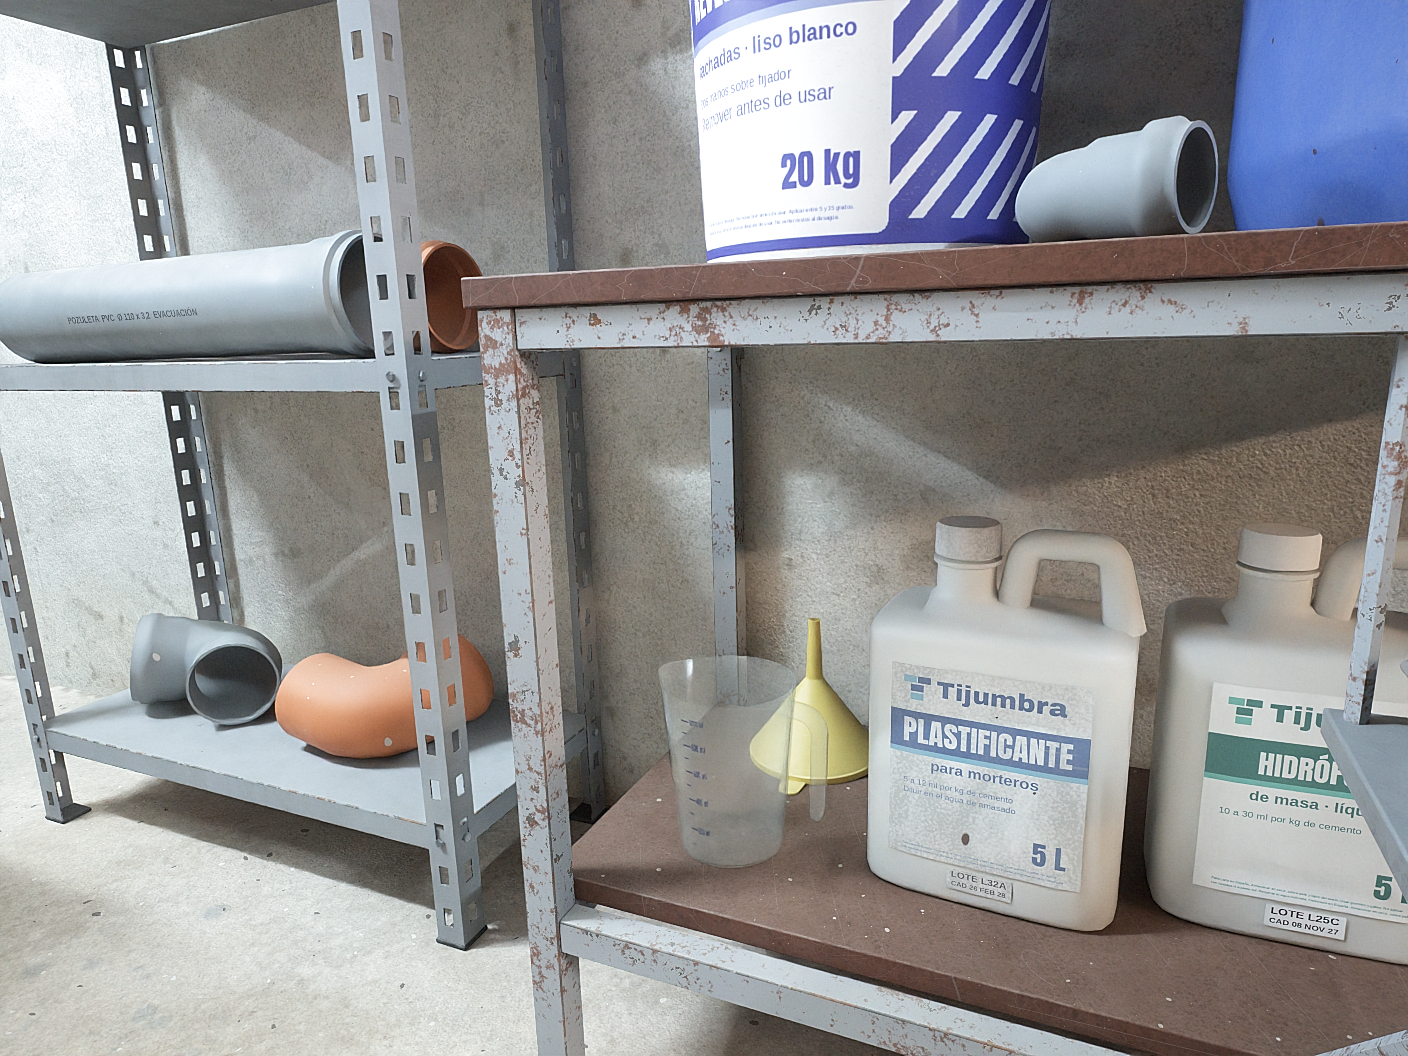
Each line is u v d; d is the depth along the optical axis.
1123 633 0.633
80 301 0.990
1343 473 0.804
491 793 0.993
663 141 0.995
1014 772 0.643
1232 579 0.859
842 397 0.975
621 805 0.846
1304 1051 0.543
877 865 0.717
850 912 0.683
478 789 1.003
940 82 0.585
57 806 1.218
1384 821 0.378
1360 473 0.799
